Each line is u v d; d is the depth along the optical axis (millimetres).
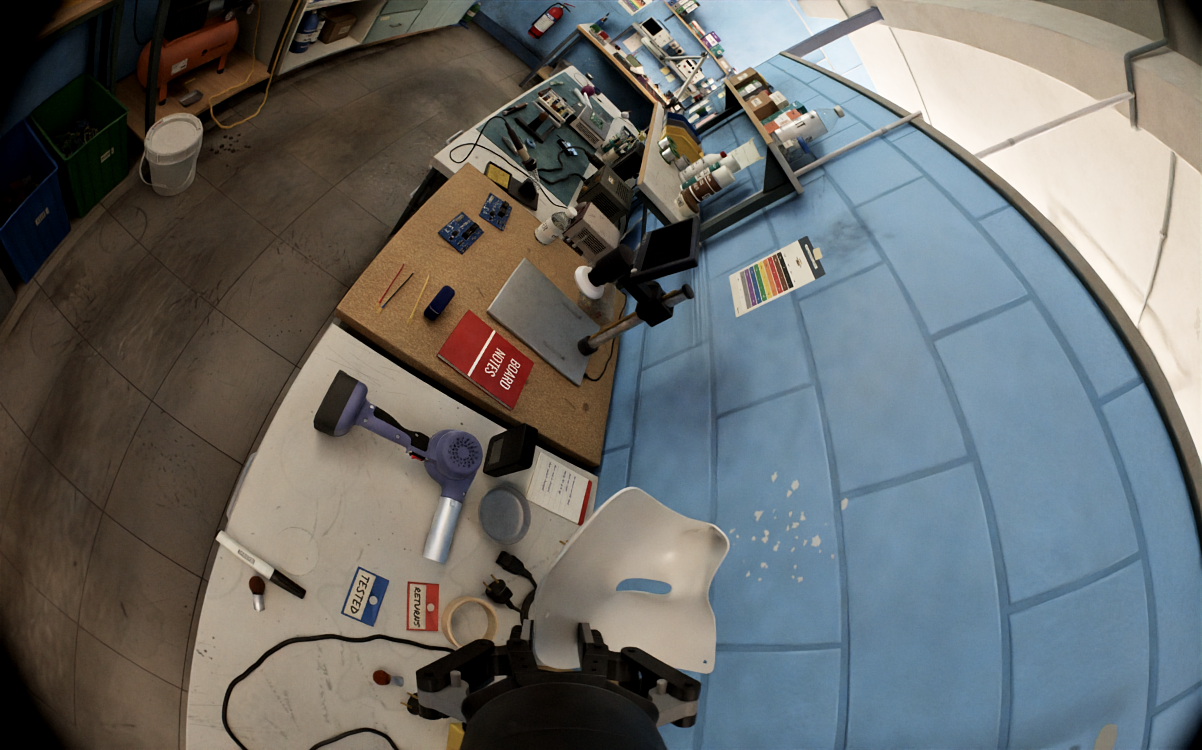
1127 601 103
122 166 415
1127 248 578
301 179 1176
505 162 1059
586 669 148
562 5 2509
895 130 708
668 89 3267
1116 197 535
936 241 515
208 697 155
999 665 193
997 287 399
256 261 980
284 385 993
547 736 73
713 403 714
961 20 680
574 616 220
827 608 382
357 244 1355
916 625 293
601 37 2581
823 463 499
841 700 297
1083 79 305
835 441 503
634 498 216
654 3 2515
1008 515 277
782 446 563
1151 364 160
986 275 420
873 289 577
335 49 1276
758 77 1181
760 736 324
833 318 612
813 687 329
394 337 561
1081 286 280
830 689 314
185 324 722
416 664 398
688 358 829
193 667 162
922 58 1509
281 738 198
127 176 472
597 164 1324
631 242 1397
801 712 316
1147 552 105
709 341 814
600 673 145
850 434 491
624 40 2869
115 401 462
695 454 677
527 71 3056
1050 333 310
